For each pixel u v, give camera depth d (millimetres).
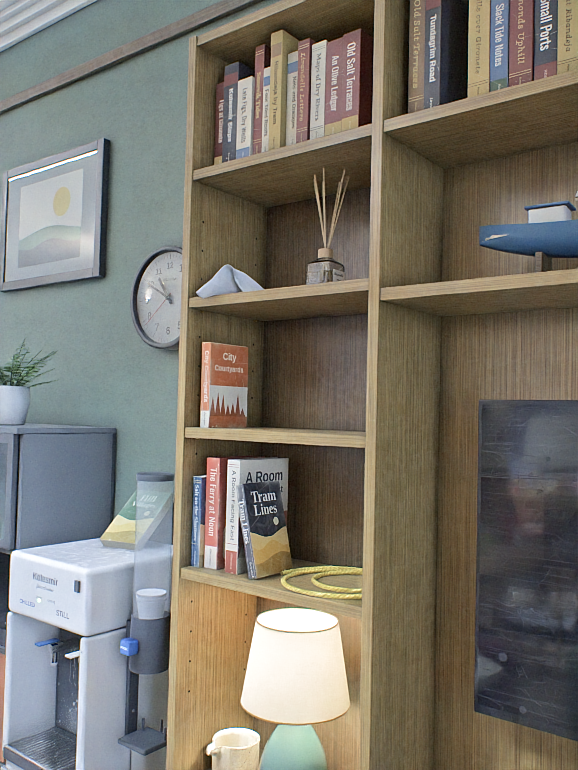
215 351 1561
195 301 1554
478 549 1302
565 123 1223
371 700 1241
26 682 1794
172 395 1975
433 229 1432
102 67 2216
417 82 1304
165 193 2031
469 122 1229
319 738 1606
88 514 2030
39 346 2379
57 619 1648
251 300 1455
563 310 1305
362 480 1569
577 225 1137
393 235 1308
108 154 2188
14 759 1703
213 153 1628
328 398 1635
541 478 1238
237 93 1563
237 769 1515
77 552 1778
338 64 1403
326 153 1393
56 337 2322
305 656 1399
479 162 1419
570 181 1308
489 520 1291
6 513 1871
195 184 1583
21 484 1869
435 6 1282
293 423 1693
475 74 1231
